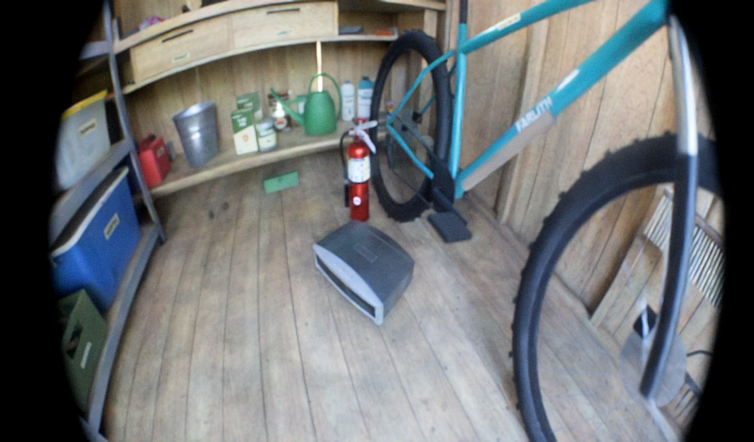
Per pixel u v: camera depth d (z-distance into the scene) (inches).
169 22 26.53
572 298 33.56
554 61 29.93
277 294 34.98
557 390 24.99
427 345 30.45
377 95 50.65
